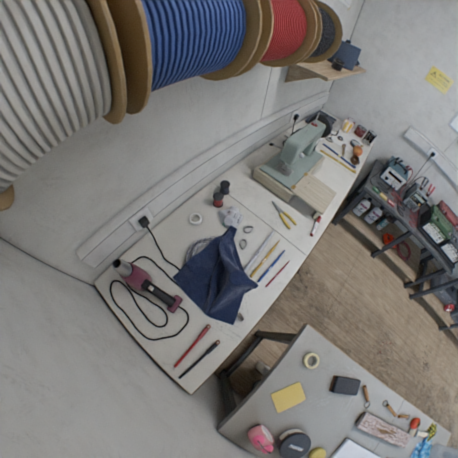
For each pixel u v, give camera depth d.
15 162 0.123
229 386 0.889
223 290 0.685
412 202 1.235
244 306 0.736
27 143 0.122
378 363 1.269
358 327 1.423
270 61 0.417
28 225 0.344
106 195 0.530
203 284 0.756
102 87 0.153
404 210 1.266
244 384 1.056
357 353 1.317
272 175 0.946
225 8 0.162
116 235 0.621
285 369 0.561
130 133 0.458
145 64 0.153
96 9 0.077
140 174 0.594
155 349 0.629
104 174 0.477
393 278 1.661
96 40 0.103
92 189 0.473
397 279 1.659
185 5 0.132
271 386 0.532
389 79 0.962
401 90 0.952
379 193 1.316
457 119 0.725
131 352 0.552
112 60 0.126
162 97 0.452
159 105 0.465
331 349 0.596
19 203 0.295
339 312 1.479
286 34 0.271
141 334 0.642
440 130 0.901
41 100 0.103
